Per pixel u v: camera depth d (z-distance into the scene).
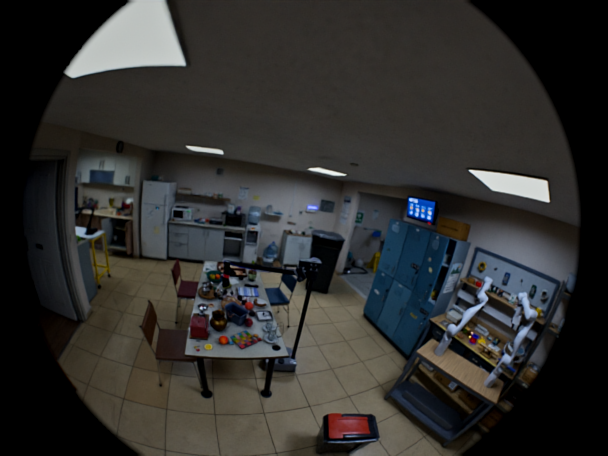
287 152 2.331
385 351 2.444
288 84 0.639
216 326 1.440
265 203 4.938
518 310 0.975
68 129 0.947
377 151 1.395
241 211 4.603
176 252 3.945
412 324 2.299
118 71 0.405
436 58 0.290
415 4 0.161
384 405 1.495
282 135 1.503
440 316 1.968
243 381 1.680
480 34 0.144
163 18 0.216
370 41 0.320
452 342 1.565
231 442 0.932
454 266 2.004
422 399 1.306
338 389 1.752
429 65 0.327
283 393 1.626
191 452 0.694
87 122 0.956
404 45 0.294
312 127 1.162
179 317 2.378
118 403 0.780
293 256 5.050
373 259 5.874
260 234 4.729
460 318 1.765
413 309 2.348
